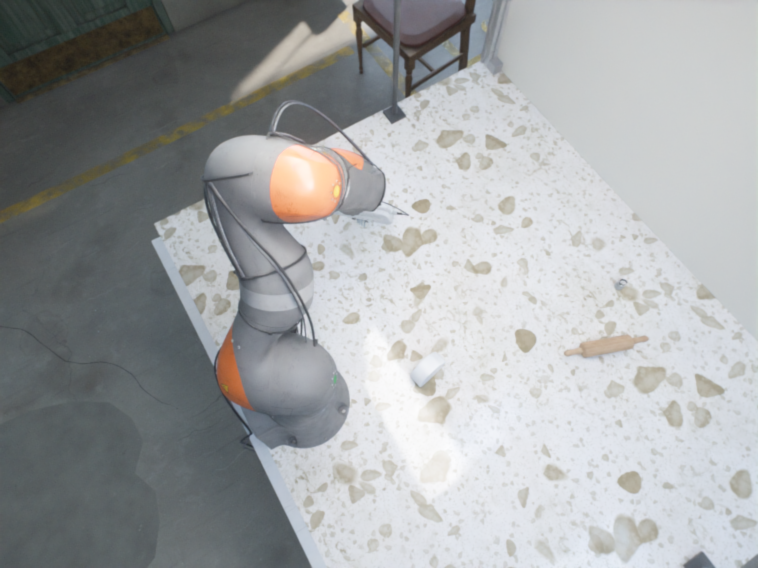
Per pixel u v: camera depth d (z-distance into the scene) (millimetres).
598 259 1545
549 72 1623
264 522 2020
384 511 1291
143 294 2401
